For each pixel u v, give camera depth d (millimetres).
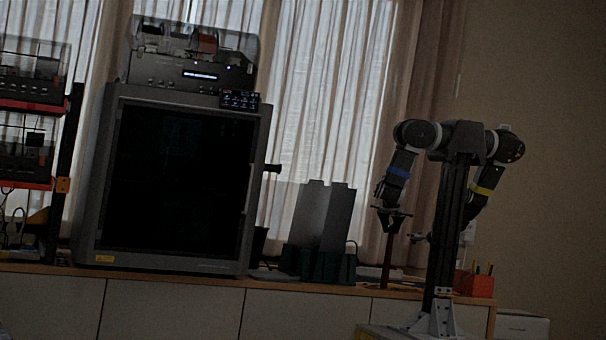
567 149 3663
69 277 2547
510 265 3588
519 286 3599
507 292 3584
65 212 3039
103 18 3084
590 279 3694
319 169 3238
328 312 2773
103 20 3085
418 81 3386
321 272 2832
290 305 2737
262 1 3181
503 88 3578
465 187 2673
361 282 2999
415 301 2858
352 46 3302
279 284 2723
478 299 2919
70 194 3050
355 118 3370
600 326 3706
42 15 3020
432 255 2680
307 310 2753
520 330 3216
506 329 3201
